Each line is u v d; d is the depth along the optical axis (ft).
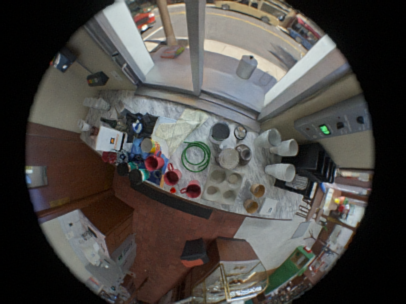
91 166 2.984
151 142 1.576
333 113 0.361
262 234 4.691
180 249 4.671
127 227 3.775
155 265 4.557
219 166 1.782
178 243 4.693
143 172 1.609
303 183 1.180
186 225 4.751
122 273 1.848
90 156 2.844
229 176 1.884
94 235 1.669
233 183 1.877
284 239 4.622
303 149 1.285
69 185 1.659
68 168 1.647
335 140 0.646
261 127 1.875
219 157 1.529
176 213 4.780
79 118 1.731
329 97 0.330
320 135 0.773
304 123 0.866
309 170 1.243
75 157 1.993
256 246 4.646
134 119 1.861
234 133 1.883
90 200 2.763
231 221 4.760
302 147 1.321
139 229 4.718
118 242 2.822
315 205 1.674
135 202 4.793
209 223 4.762
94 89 1.847
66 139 1.367
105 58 0.691
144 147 1.571
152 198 4.796
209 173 1.752
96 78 1.096
